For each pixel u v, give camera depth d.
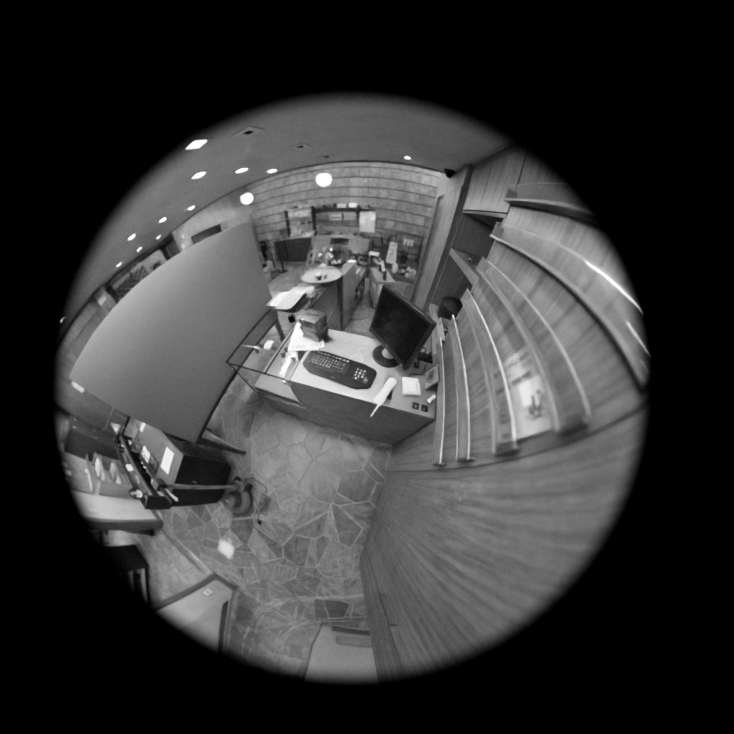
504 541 0.161
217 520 1.125
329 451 1.661
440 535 0.387
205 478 1.059
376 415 1.013
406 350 0.801
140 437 0.791
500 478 0.276
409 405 0.862
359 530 1.249
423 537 0.471
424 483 0.694
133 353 0.350
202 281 0.626
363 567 0.887
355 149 0.398
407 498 0.812
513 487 0.222
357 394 0.889
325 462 1.601
